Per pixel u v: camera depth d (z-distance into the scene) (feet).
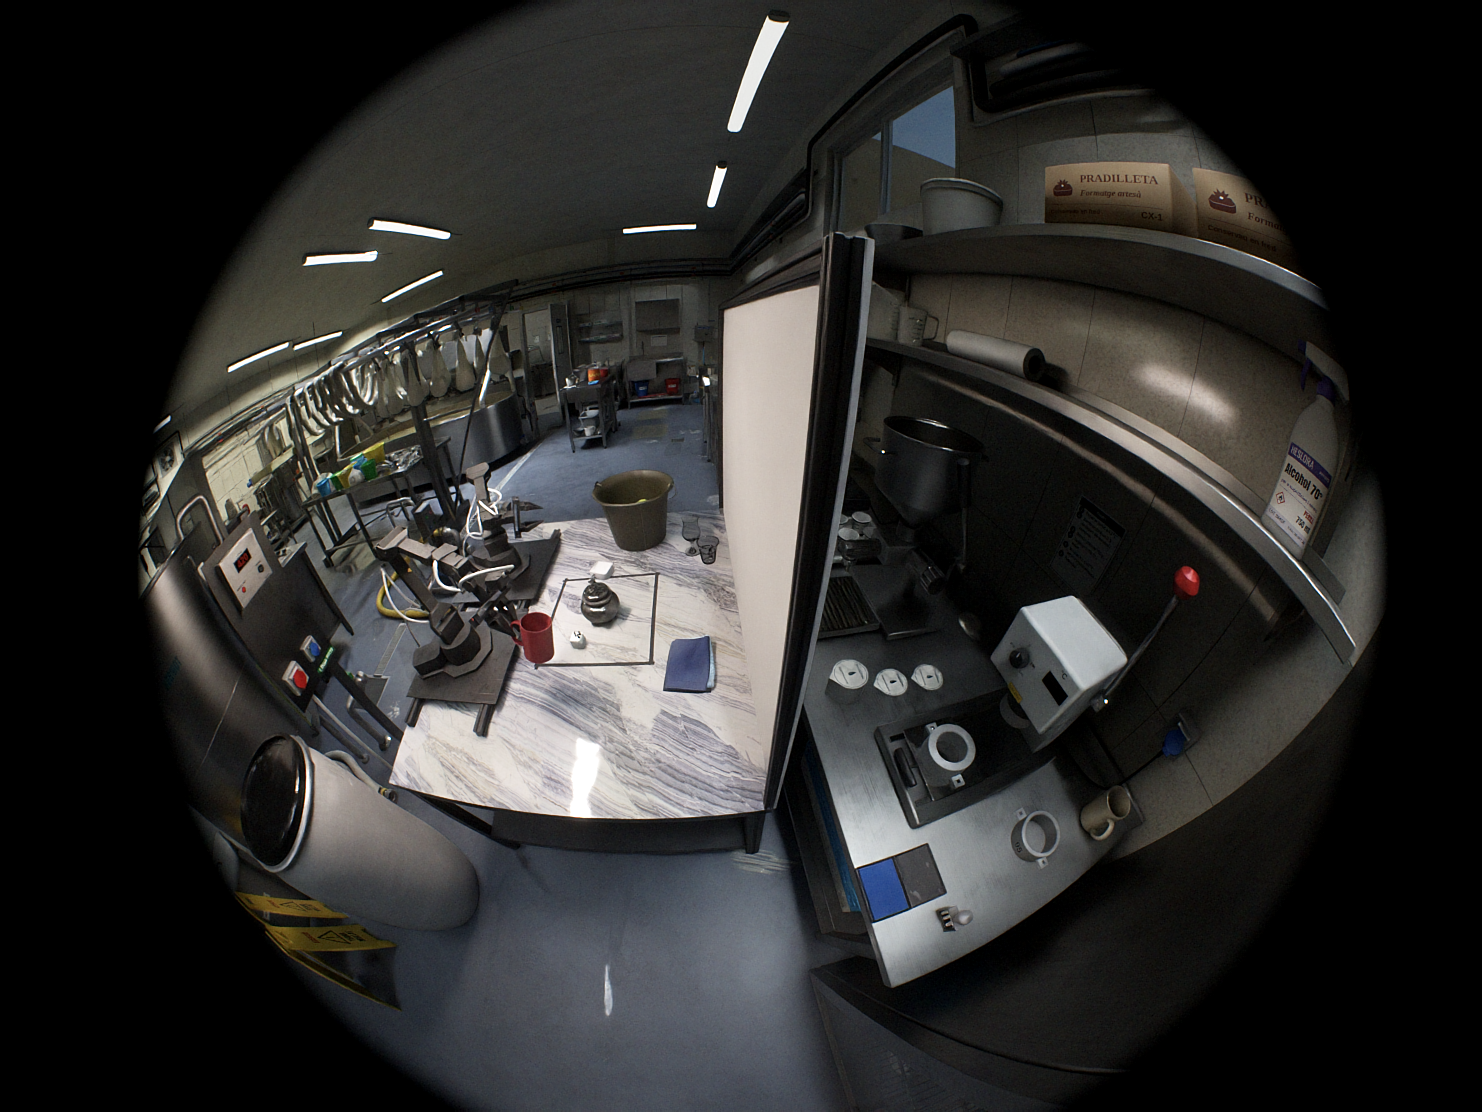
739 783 2.455
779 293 1.148
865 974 1.717
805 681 1.279
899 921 1.293
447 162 2.458
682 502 10.808
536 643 2.444
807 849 3.400
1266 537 0.429
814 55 1.699
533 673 3.051
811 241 6.224
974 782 1.796
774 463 1.512
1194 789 0.941
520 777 2.235
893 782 2.002
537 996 1.715
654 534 4.607
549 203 7.597
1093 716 2.021
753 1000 2.215
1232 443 0.797
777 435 1.411
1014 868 1.417
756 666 2.651
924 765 1.914
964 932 1.164
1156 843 1.018
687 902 3.238
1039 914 1.365
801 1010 2.096
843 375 0.661
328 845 0.868
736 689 3.132
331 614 4.834
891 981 1.001
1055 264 1.388
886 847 1.666
